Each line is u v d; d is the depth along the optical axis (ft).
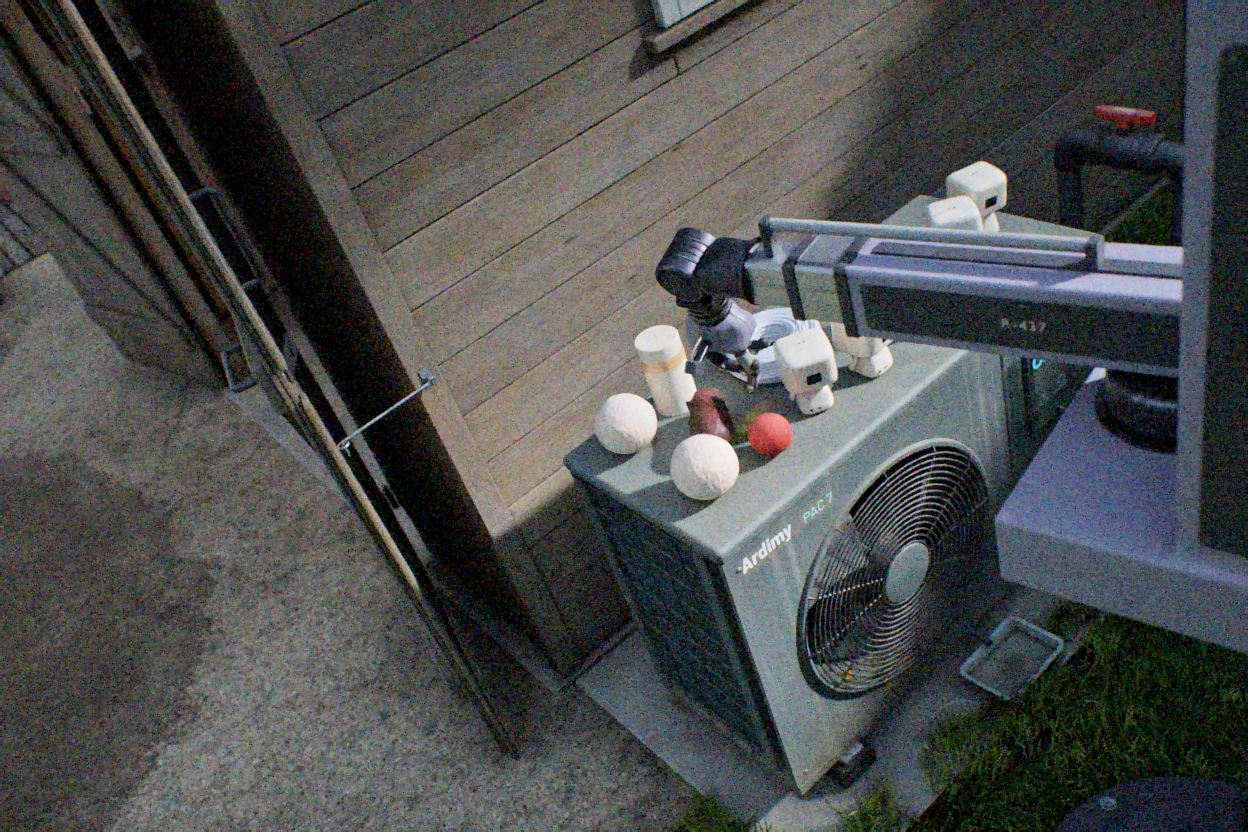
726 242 4.316
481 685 8.224
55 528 11.795
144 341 13.608
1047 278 3.464
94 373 14.624
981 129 8.755
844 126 7.783
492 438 6.838
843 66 7.569
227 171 6.890
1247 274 2.431
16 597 10.972
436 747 7.882
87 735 9.063
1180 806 5.581
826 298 4.020
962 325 3.702
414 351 6.230
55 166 11.624
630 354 7.298
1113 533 3.249
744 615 5.497
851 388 5.868
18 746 9.206
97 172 11.503
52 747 9.073
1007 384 6.263
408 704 8.289
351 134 5.604
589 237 6.749
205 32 5.490
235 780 8.196
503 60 5.981
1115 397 3.519
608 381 7.261
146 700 9.190
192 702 9.006
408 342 6.186
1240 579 2.992
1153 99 10.170
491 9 5.834
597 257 6.841
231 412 12.678
